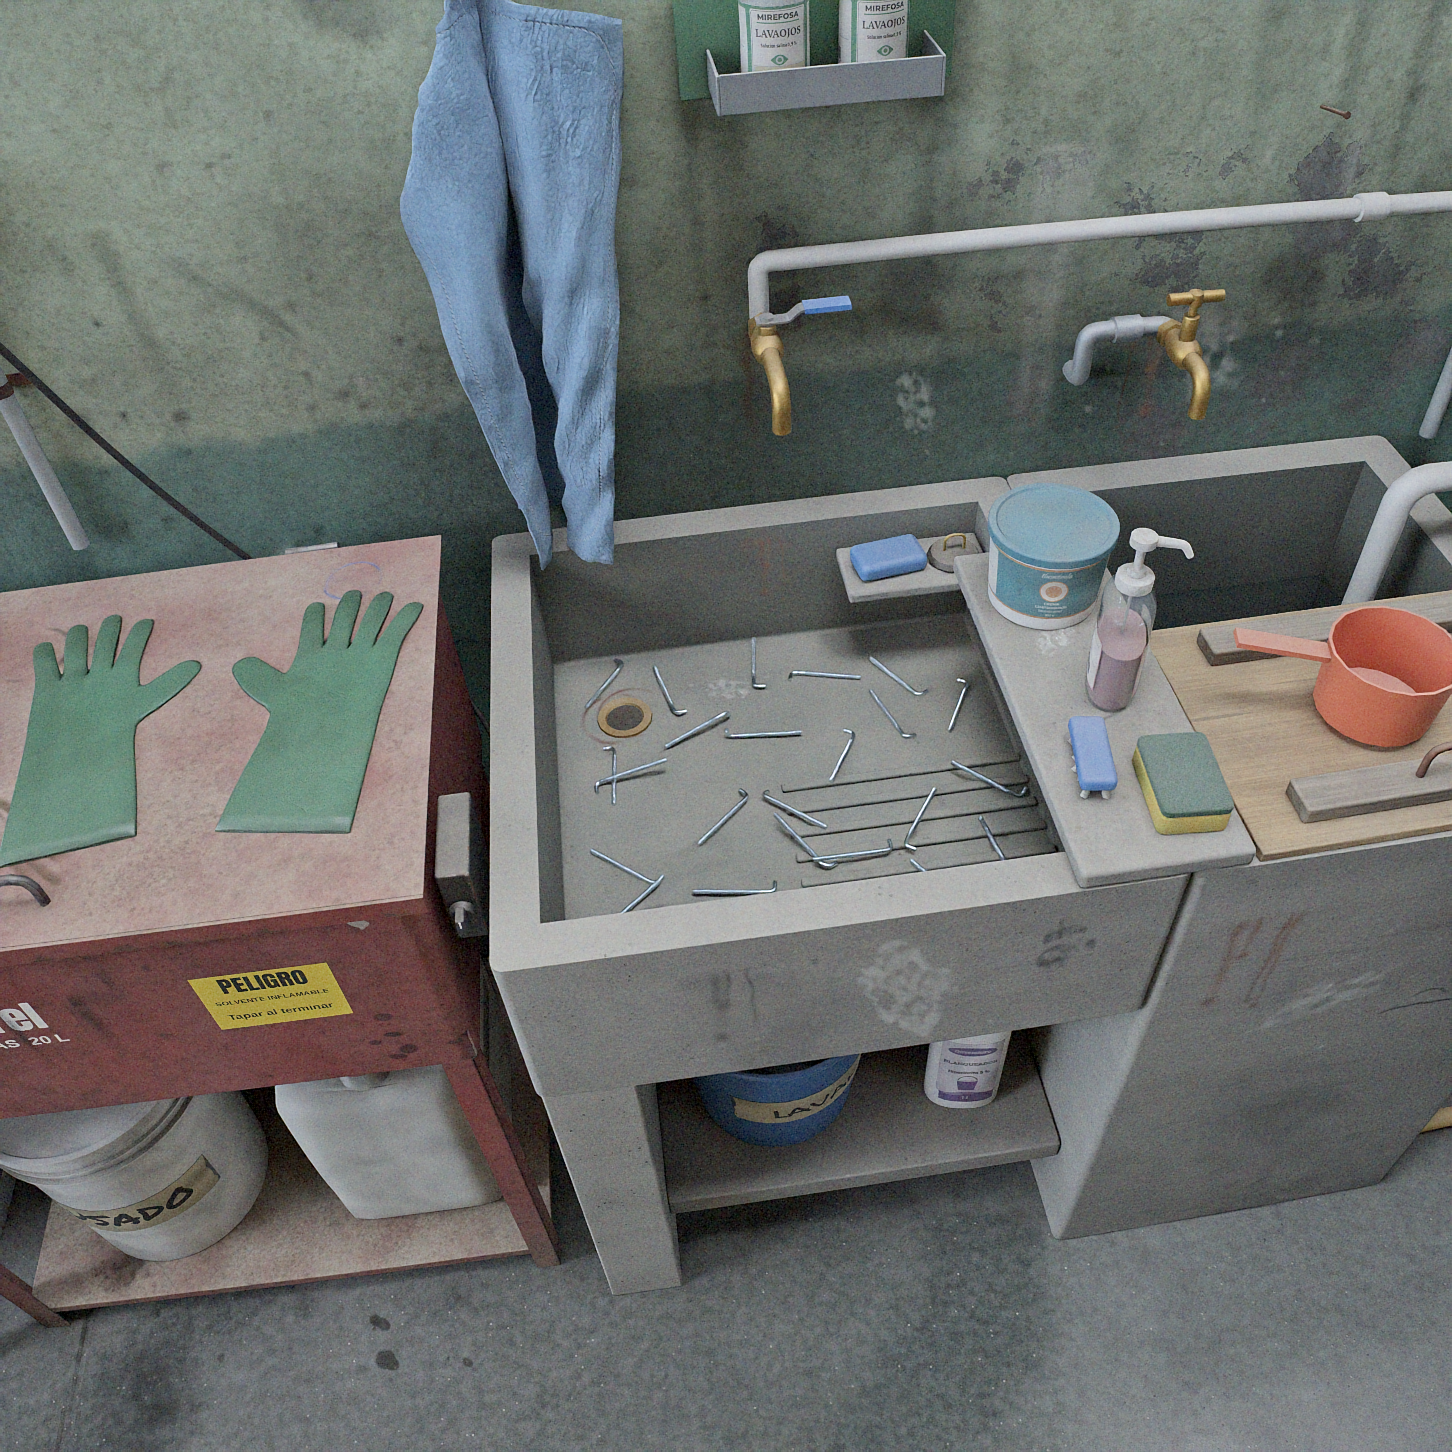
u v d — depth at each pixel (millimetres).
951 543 1475
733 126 1172
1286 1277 1675
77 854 1097
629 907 1308
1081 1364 1615
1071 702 1211
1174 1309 1656
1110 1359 1617
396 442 1374
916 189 1240
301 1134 1519
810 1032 1201
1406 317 1419
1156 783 1093
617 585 1501
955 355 1386
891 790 1409
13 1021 1133
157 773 1161
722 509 1490
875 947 1106
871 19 1042
